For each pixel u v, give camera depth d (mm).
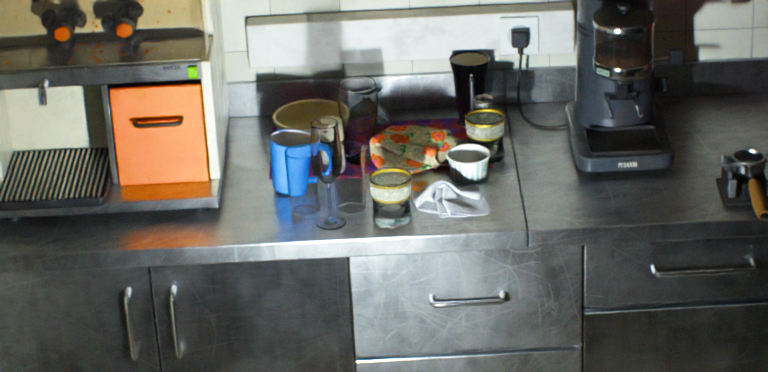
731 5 4248
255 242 3798
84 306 3881
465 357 3954
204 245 3796
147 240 3824
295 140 3994
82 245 3817
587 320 3922
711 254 3861
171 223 3885
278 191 3972
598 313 3915
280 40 4204
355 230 3825
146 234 3847
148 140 3897
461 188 3947
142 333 3911
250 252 3801
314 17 4213
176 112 3873
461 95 4189
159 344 3924
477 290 3885
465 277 3871
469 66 4141
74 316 3890
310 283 3869
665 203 3869
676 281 3887
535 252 3850
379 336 3927
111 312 3888
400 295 3886
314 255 3807
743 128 4165
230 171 4084
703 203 3862
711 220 3797
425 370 3965
